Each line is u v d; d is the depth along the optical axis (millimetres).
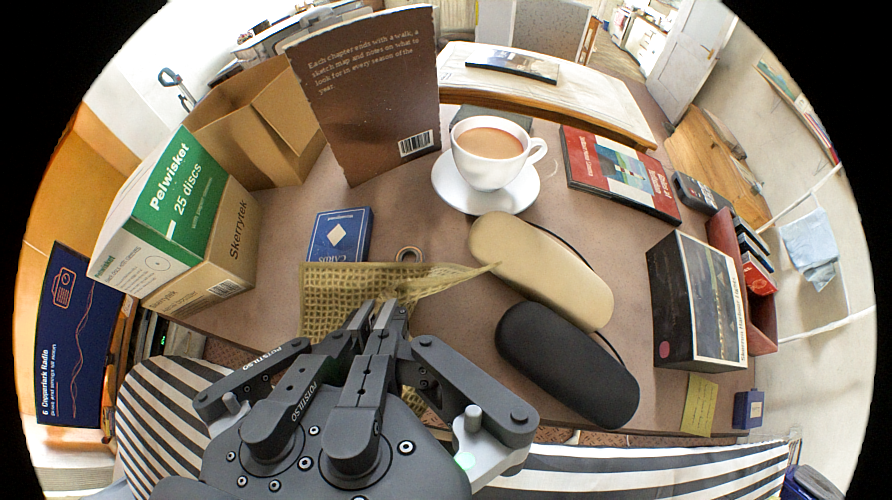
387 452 61
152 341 713
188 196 149
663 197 260
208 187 176
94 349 335
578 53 769
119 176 366
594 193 271
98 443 330
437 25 1288
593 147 278
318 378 80
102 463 281
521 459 72
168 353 748
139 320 592
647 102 1353
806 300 379
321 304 248
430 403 103
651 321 242
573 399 200
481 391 79
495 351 243
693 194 249
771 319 180
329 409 73
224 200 204
